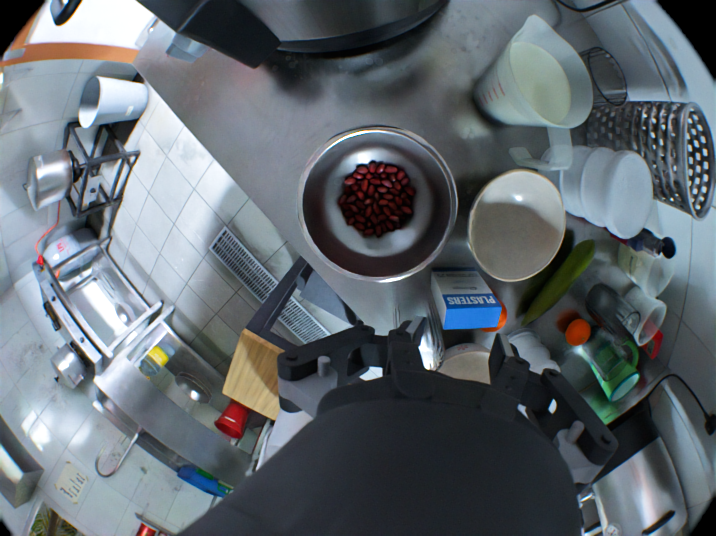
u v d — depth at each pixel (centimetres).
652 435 19.2
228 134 25.9
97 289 143.5
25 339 66.4
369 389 7.9
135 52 52.0
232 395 61.1
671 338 22.8
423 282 33.3
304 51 18.6
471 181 25.7
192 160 103.3
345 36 15.1
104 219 127.2
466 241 29.5
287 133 25.6
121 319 143.9
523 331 35.1
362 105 23.1
